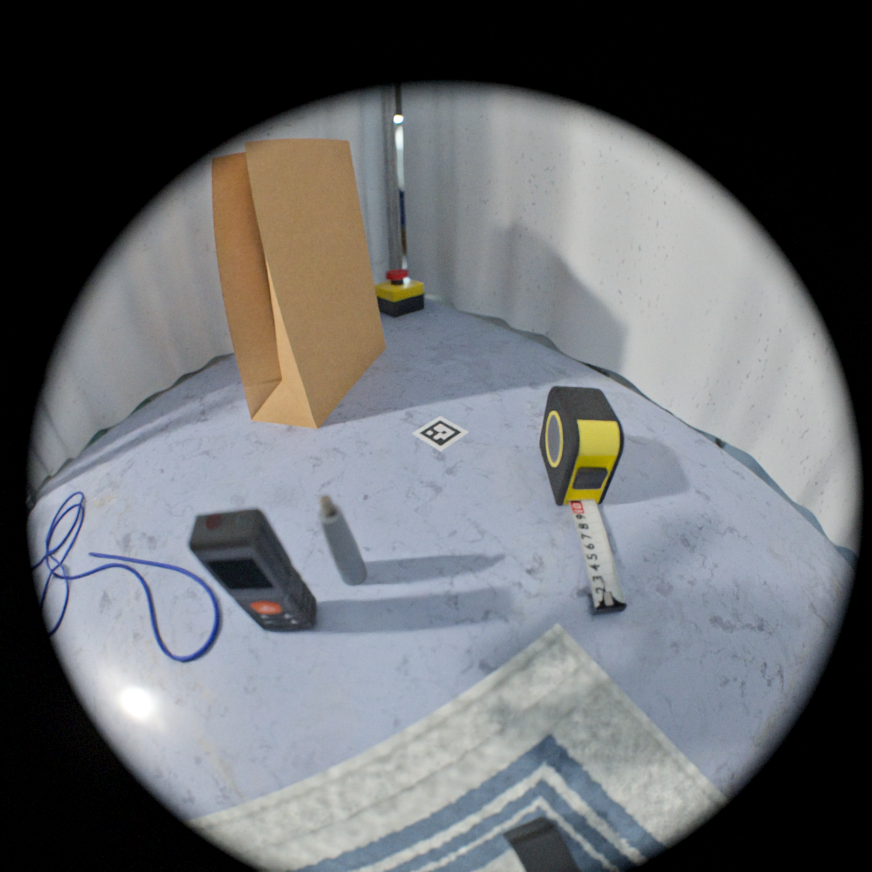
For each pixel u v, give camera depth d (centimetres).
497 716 20.5
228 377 50.6
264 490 34.0
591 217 34.6
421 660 23.6
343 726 20.3
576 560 28.5
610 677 22.0
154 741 16.9
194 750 17.3
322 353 37.9
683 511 31.4
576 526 29.7
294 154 21.9
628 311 41.1
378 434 39.0
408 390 44.6
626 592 26.3
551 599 26.4
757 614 23.3
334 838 14.4
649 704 20.2
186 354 51.2
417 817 15.9
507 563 28.6
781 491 127.2
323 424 40.6
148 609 24.7
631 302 40.0
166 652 21.9
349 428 39.9
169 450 39.2
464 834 15.0
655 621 24.4
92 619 22.9
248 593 20.1
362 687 22.2
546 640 23.9
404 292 58.6
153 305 41.4
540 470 35.2
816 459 26.8
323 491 33.8
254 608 21.3
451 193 48.6
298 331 33.0
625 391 45.1
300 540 30.2
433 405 42.3
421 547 29.7
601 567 27.3
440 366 48.4
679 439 38.7
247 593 20.1
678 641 23.0
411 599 26.7
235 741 18.5
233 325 32.1
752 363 30.3
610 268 38.3
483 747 19.1
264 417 41.2
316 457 36.9
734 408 35.4
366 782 17.4
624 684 21.5
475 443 37.8
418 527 31.0
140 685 19.8
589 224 35.5
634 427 39.9
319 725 20.2
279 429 40.4
